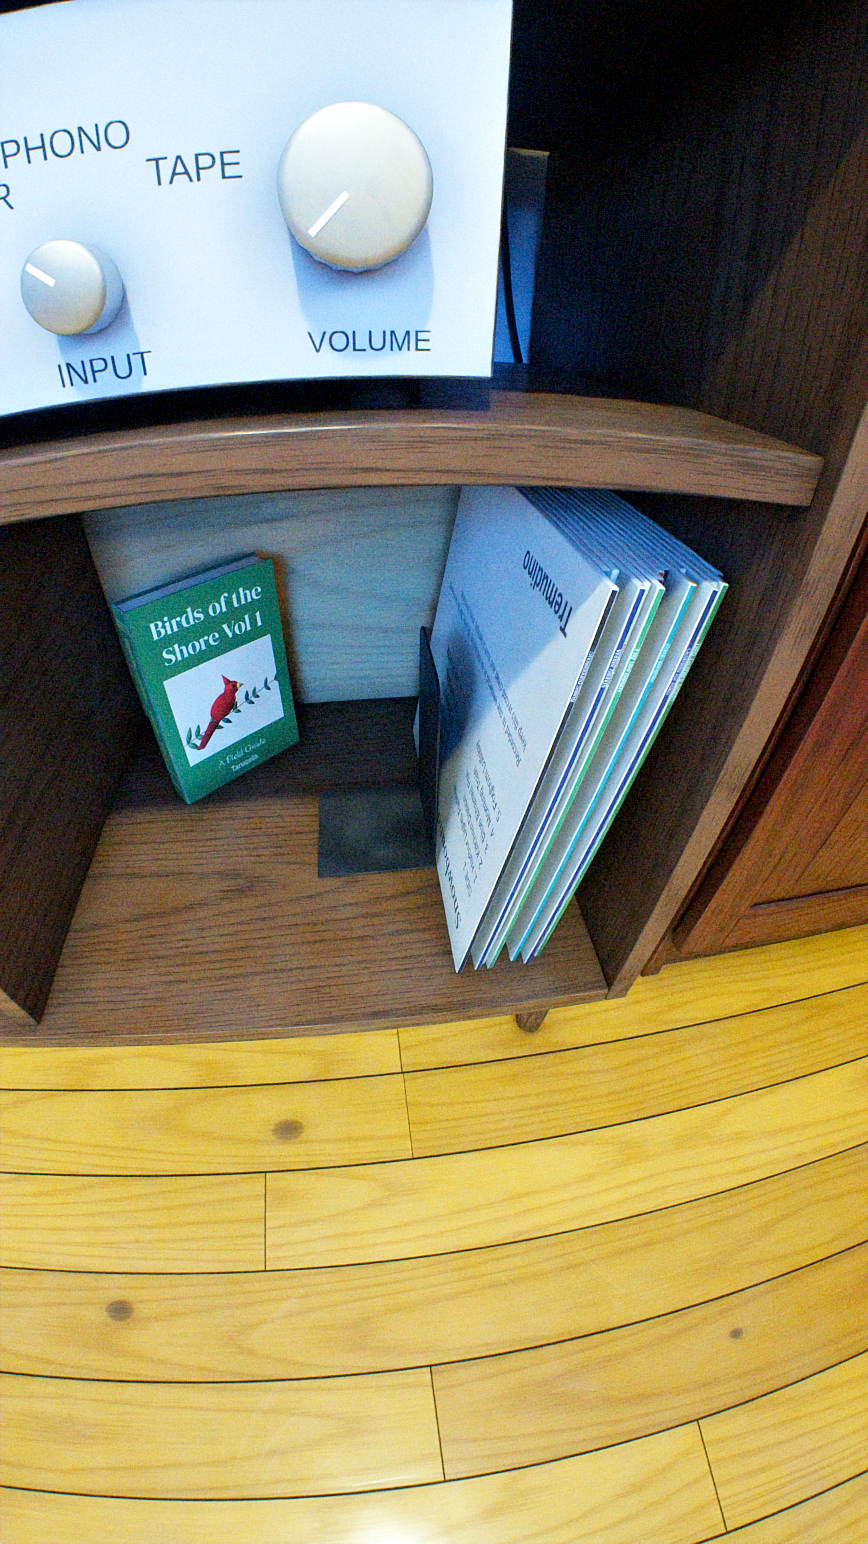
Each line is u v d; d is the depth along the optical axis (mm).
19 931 374
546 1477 288
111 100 99
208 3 87
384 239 123
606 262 300
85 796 501
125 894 478
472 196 130
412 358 161
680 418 209
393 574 595
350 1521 266
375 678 683
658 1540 252
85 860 491
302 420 162
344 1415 319
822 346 163
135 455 150
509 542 352
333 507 536
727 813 291
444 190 128
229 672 521
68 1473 266
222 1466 286
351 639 642
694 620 245
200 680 501
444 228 135
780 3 121
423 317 153
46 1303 352
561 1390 332
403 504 544
